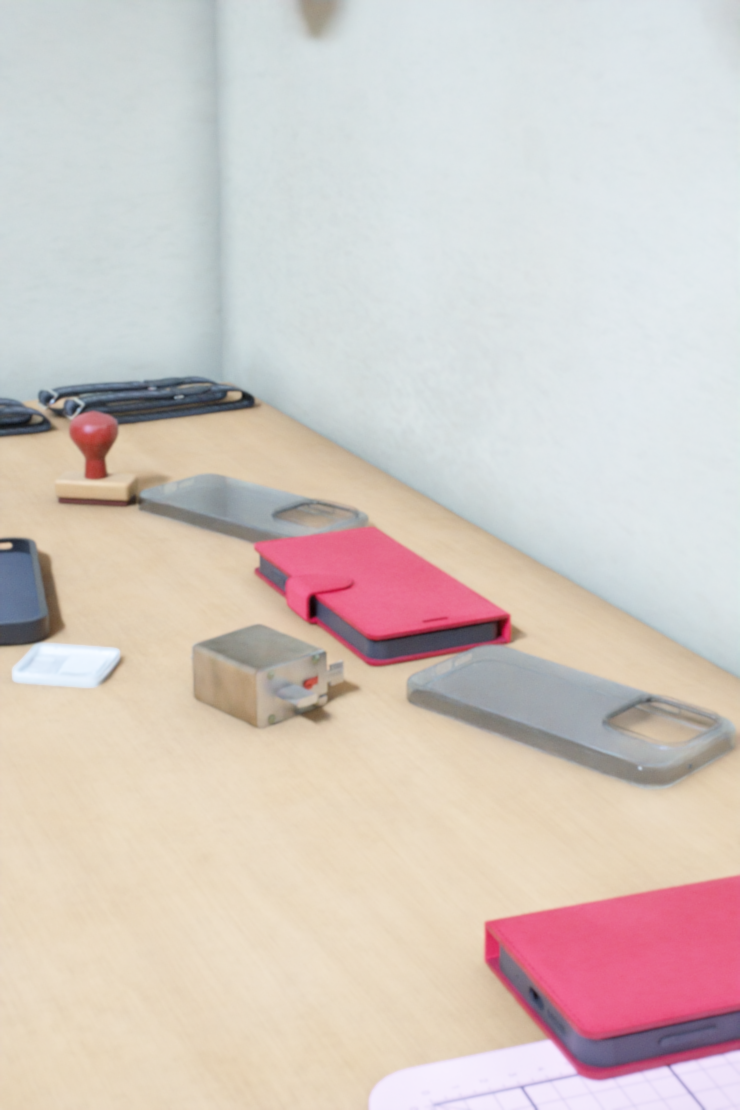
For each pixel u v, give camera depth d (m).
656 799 0.752
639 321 0.928
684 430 0.903
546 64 0.979
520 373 1.051
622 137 0.920
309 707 0.839
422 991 0.610
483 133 1.054
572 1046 0.564
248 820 0.731
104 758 0.788
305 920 0.655
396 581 0.963
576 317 0.985
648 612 0.957
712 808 0.745
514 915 0.626
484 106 1.048
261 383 1.448
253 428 1.353
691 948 0.600
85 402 1.348
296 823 0.729
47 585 1.007
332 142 1.255
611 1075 0.556
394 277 1.192
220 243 1.493
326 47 1.243
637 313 0.929
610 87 0.924
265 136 1.369
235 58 1.405
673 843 0.715
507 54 1.016
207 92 1.450
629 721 0.830
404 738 0.810
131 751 0.795
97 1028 0.588
